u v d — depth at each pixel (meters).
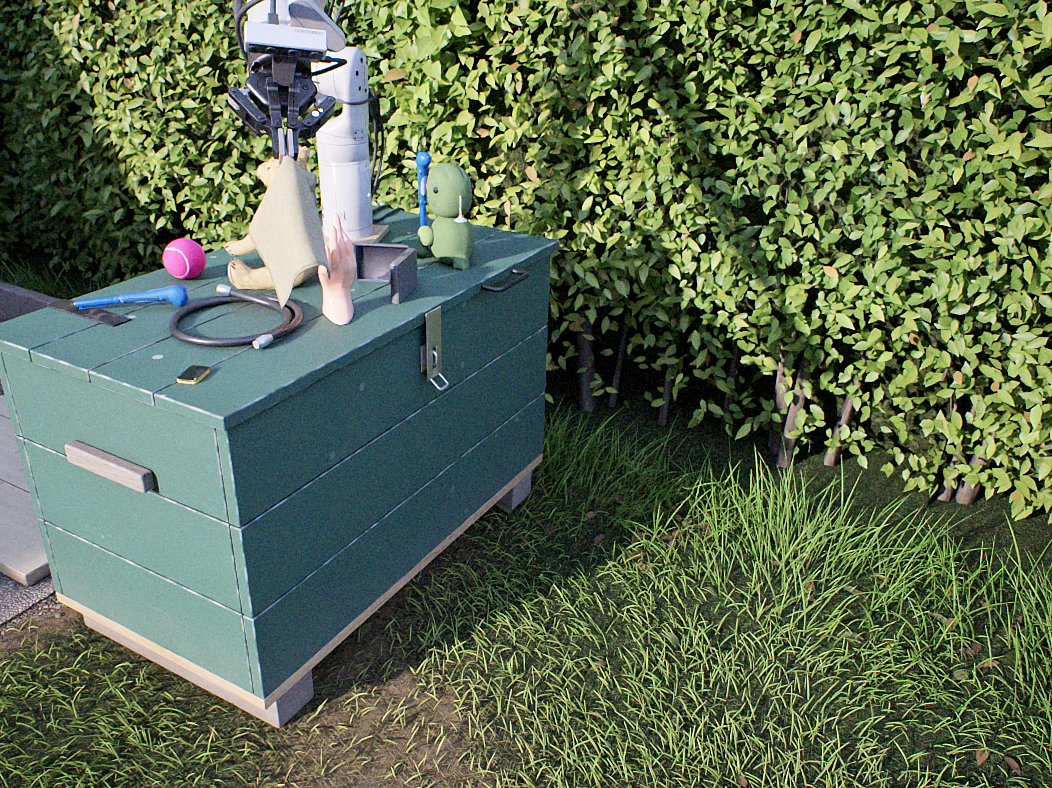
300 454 1.255
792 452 2.094
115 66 2.418
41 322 1.343
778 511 1.846
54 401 1.296
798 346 1.934
